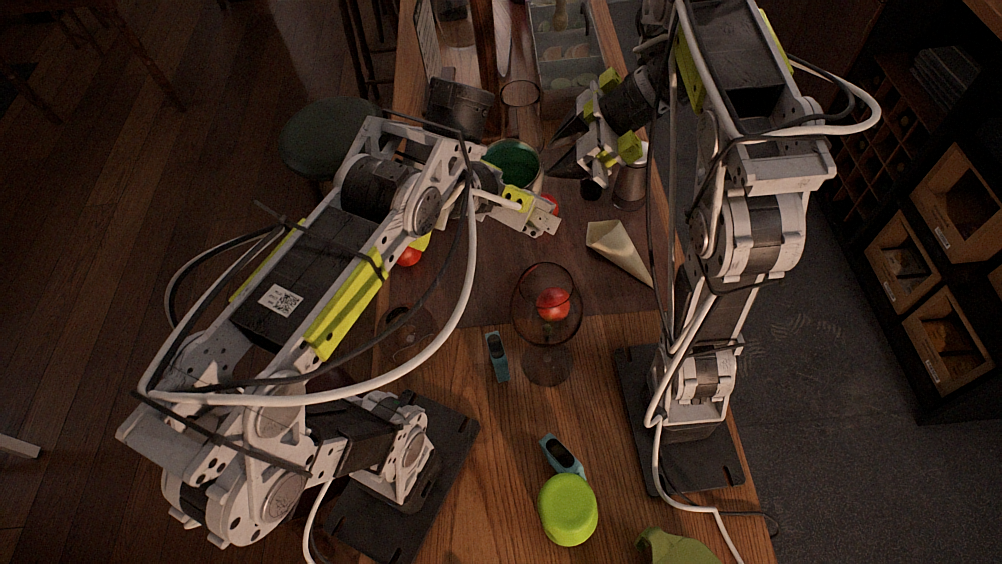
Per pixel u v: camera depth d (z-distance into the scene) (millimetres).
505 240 940
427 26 1051
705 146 429
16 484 1839
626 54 2906
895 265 1924
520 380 797
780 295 2040
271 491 370
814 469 1694
